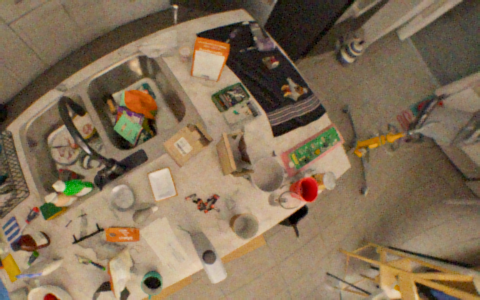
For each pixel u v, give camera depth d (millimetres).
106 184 778
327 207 1709
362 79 1750
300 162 765
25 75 1516
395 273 1139
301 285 1691
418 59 1759
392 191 1719
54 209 743
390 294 1134
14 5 946
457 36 1764
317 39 1152
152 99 892
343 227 1706
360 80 1749
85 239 779
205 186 786
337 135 773
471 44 1762
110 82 888
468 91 1654
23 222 779
